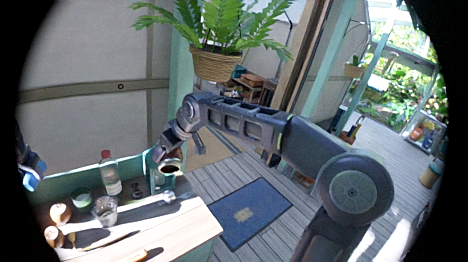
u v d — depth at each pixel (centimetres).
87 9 63.6
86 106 82.1
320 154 24.9
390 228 192.0
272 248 155.7
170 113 97.5
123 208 73.5
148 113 104.6
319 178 24.8
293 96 202.3
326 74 175.6
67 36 64.0
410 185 274.2
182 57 80.3
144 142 112.8
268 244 158.4
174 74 85.4
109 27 71.7
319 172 24.9
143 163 87.4
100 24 69.3
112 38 74.5
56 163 84.2
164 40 90.0
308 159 25.9
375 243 172.6
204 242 70.4
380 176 19.9
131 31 77.7
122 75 85.1
